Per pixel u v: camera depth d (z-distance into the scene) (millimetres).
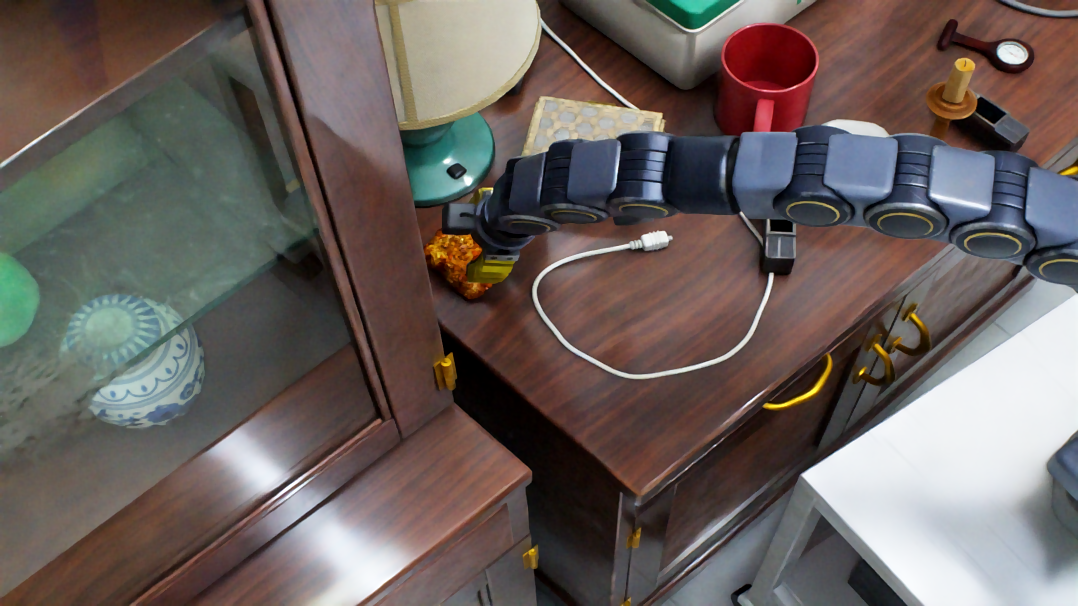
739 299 1346
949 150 973
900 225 974
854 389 1771
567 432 1295
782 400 1532
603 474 1298
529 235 1183
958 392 1453
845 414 1858
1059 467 1235
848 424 1932
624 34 1444
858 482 1415
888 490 1411
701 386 1310
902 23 1479
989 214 962
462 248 1353
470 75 1168
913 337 1831
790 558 1635
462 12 1118
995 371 1462
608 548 1539
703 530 1824
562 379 1316
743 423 1484
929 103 1275
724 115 1399
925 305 1730
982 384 1456
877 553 1384
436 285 1361
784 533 1571
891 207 962
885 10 1487
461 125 1413
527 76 1460
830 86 1447
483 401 1478
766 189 984
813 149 983
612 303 1348
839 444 1981
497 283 1360
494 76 1186
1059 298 2133
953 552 1382
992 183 967
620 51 1471
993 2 1489
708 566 1972
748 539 1987
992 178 968
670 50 1401
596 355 1326
